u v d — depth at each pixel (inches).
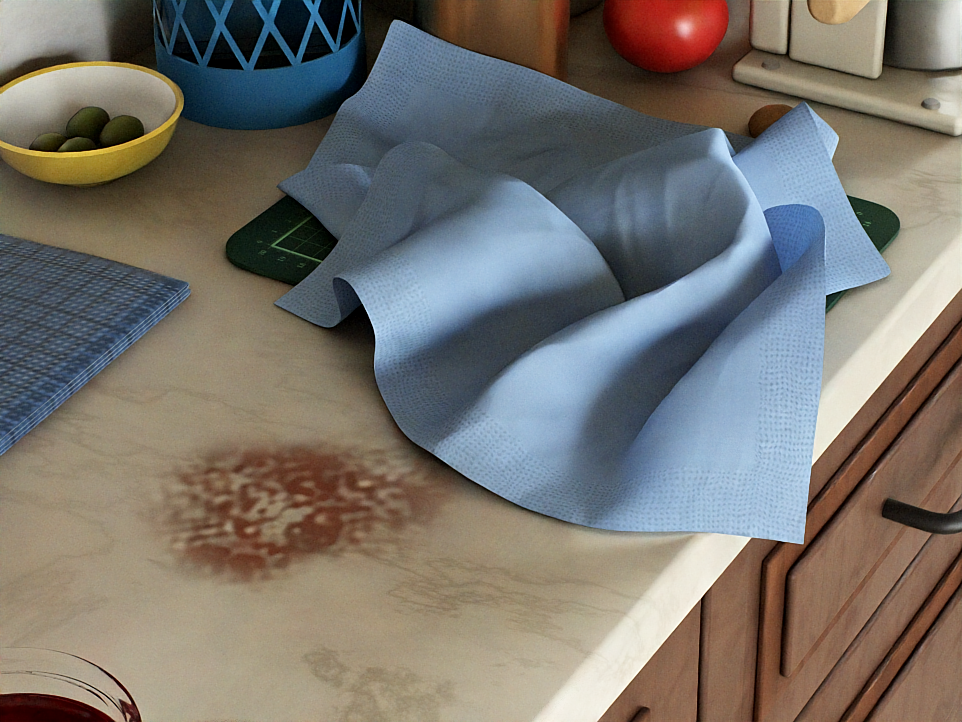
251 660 28.93
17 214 38.55
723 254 33.03
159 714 28.14
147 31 43.96
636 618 29.58
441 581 30.15
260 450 32.71
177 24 40.26
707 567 31.24
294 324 35.48
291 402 33.70
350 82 41.44
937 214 37.81
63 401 33.82
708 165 34.69
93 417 33.50
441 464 32.33
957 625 44.73
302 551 30.72
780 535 31.37
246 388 34.04
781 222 34.91
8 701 23.94
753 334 31.95
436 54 40.28
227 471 32.27
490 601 29.79
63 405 33.78
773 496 31.39
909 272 36.31
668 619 30.52
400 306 33.01
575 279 33.82
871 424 37.32
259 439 32.94
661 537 30.82
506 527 31.08
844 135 40.17
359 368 34.41
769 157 36.25
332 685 28.50
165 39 40.78
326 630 29.38
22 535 31.20
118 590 30.16
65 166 37.92
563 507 31.30
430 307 33.25
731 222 33.59
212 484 32.06
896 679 42.38
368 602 29.83
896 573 41.11
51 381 33.84
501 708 28.08
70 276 36.28
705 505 30.98
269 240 37.38
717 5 41.33
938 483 41.29
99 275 36.28
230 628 29.46
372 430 33.06
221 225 38.08
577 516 31.11
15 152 37.95
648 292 34.68
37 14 41.10
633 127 40.16
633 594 29.84
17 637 29.42
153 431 33.17
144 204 38.73
